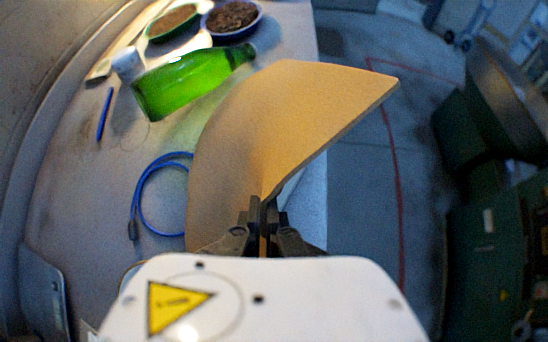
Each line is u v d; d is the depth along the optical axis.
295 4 0.437
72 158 0.251
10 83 0.131
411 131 1.331
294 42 0.349
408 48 1.841
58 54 0.245
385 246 1.008
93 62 0.358
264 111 0.213
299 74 0.218
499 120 0.572
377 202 1.118
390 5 2.488
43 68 0.214
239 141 0.213
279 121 0.188
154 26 0.366
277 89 0.220
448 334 0.628
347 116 0.116
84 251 0.189
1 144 0.136
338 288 0.054
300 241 0.094
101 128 0.266
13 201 0.161
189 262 0.065
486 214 0.677
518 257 0.380
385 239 1.025
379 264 0.968
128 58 0.271
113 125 0.275
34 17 0.126
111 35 0.389
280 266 0.067
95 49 0.349
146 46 0.372
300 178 0.237
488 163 0.829
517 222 0.445
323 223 0.215
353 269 0.064
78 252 0.187
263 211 0.132
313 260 0.071
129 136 0.265
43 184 0.228
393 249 0.998
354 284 0.056
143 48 0.370
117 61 0.263
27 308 0.102
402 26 2.112
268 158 0.174
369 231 1.050
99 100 0.305
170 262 0.063
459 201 1.092
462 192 1.119
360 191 1.149
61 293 0.141
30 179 0.213
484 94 0.626
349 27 1.939
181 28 0.369
